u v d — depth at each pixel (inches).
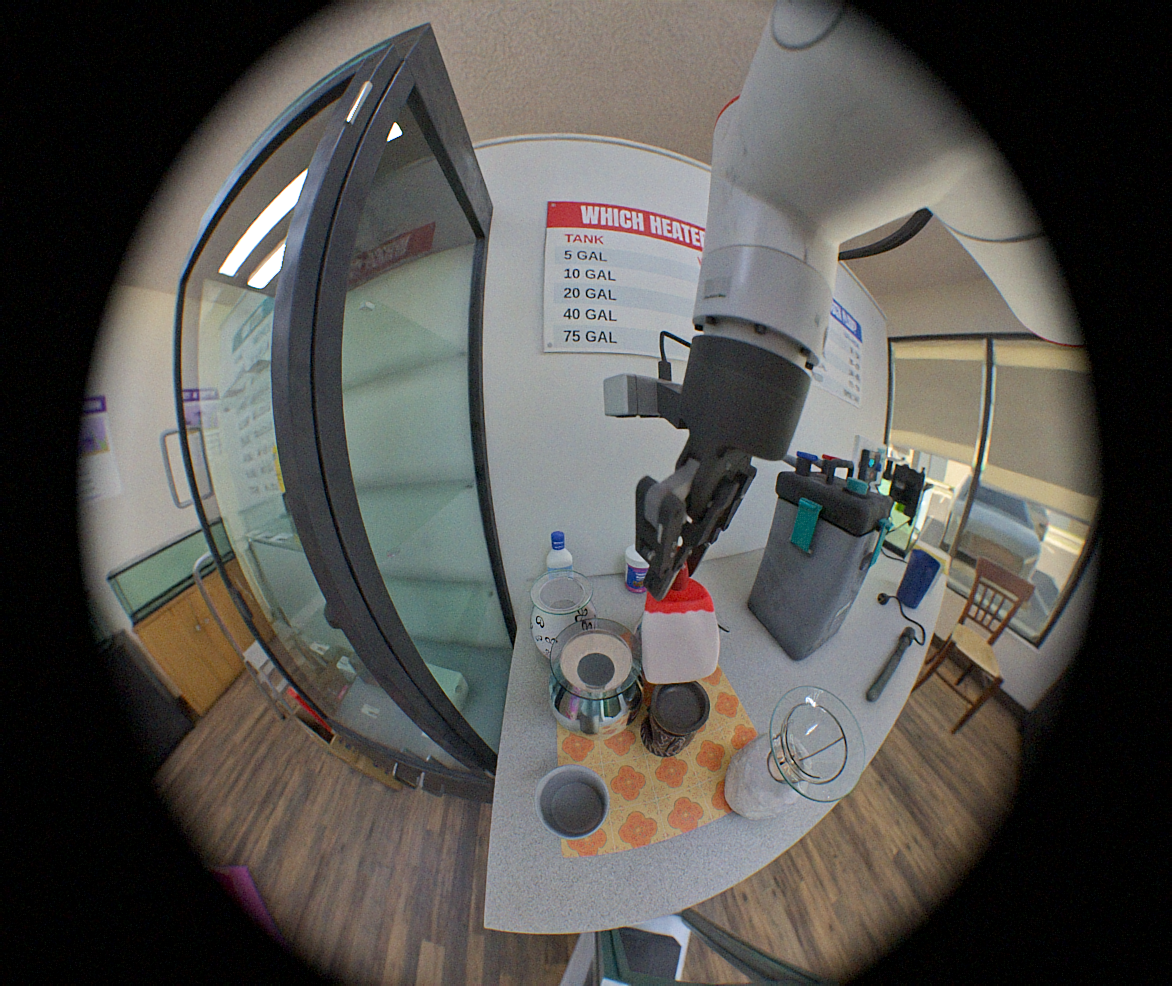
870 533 7.61
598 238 14.36
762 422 3.27
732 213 2.02
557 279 15.35
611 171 11.67
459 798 16.29
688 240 14.75
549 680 9.18
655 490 4.08
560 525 21.89
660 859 2.87
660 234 14.49
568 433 19.57
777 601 13.65
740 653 13.05
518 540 21.84
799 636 10.80
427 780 11.55
